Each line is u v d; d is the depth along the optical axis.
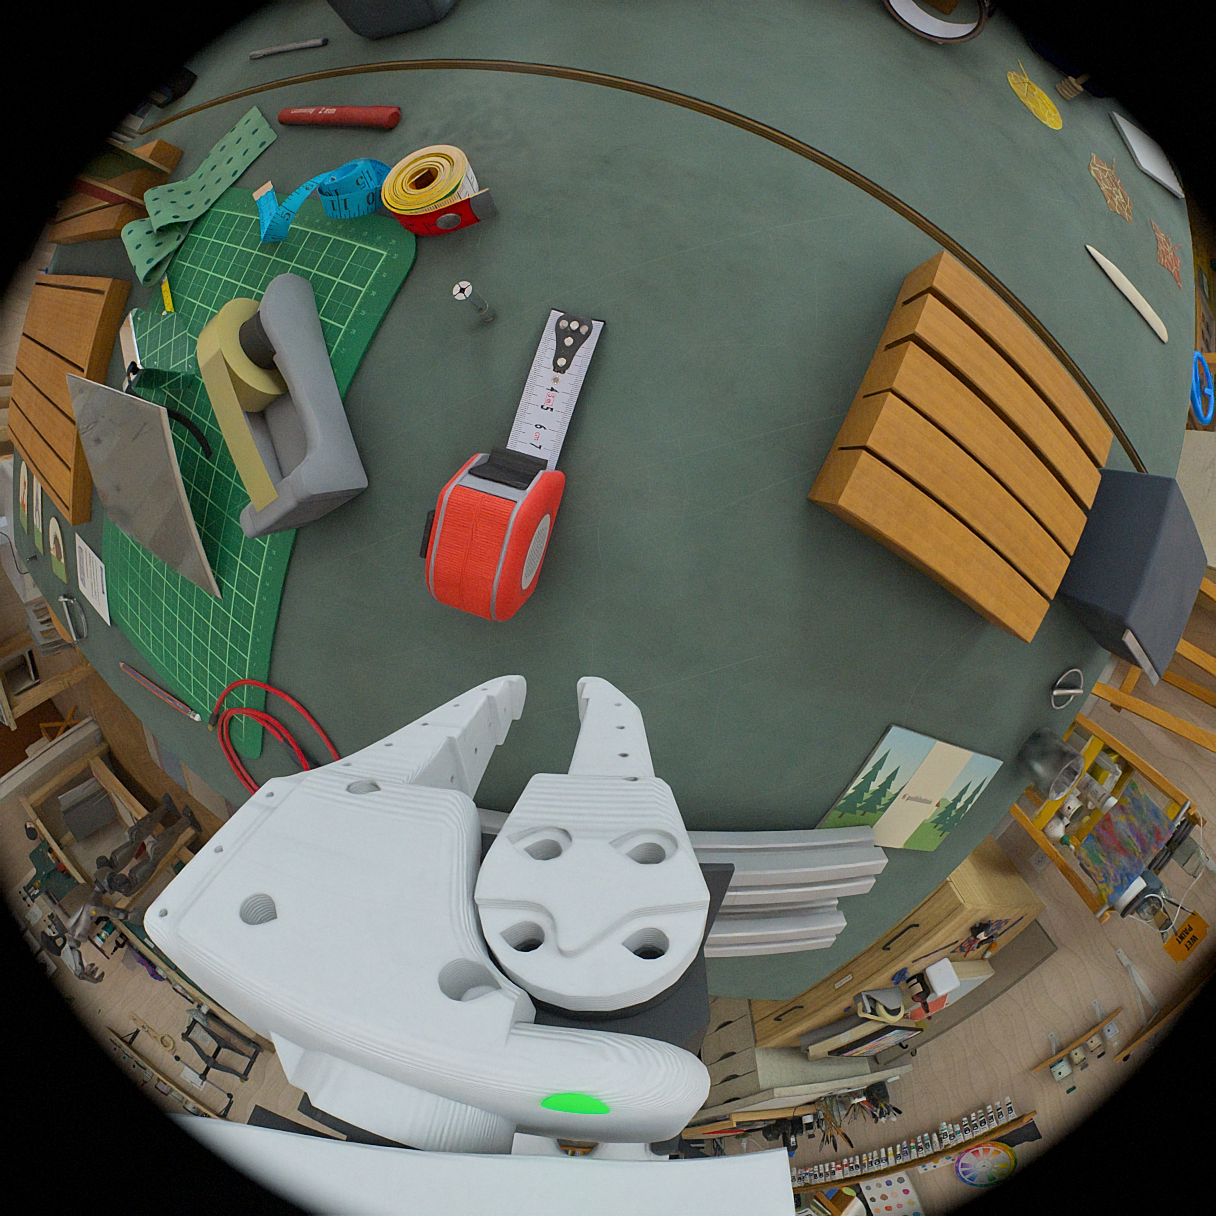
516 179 0.168
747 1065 0.932
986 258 0.164
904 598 0.231
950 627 0.236
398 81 0.132
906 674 0.246
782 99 0.142
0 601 0.580
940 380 0.159
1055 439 0.160
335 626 0.248
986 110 0.114
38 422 0.164
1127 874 0.395
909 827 0.281
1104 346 0.167
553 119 0.154
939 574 0.188
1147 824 0.407
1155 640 0.156
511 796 0.280
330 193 0.135
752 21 0.114
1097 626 0.202
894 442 0.170
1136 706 0.598
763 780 0.270
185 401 0.198
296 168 0.151
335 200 0.138
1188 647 0.475
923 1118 0.575
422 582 0.237
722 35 0.122
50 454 0.178
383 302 0.187
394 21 0.093
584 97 0.147
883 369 0.175
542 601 0.238
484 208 0.165
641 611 0.238
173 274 0.163
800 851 0.265
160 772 1.413
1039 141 0.113
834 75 0.128
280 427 0.186
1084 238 0.139
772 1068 0.891
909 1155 0.459
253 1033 0.820
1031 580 0.185
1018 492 0.171
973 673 0.245
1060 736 0.263
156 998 0.730
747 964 0.349
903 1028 0.728
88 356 0.153
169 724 0.294
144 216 0.130
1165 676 0.697
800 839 0.268
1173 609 0.149
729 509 0.221
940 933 0.738
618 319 0.194
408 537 0.230
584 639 0.244
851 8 0.092
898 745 0.257
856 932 0.335
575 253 0.183
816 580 0.230
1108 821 0.512
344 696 0.263
